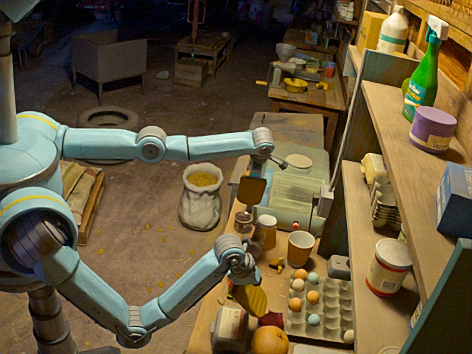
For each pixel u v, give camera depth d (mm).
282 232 1768
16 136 1022
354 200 1228
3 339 1996
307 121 3044
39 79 5445
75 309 2279
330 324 1343
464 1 1246
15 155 971
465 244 427
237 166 2481
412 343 504
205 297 1406
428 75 957
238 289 1172
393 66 1267
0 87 931
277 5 10378
